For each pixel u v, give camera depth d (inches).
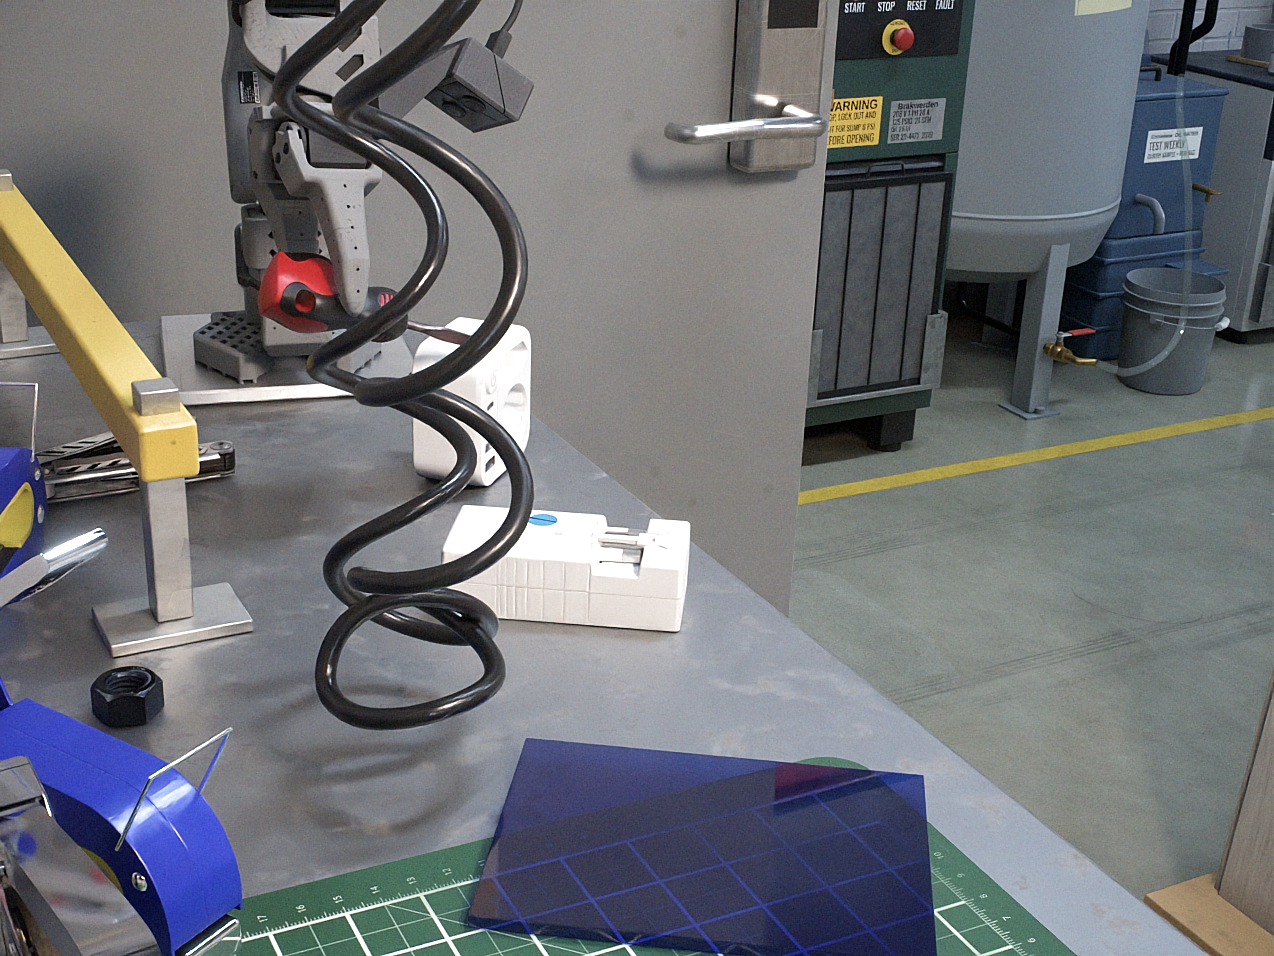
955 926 22.18
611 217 56.83
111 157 49.18
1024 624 107.63
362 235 31.25
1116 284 152.79
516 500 23.51
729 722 26.88
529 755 25.78
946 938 21.95
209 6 48.81
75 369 31.30
